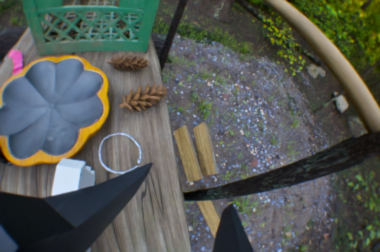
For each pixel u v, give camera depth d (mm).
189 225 817
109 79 319
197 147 1079
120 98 307
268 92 1868
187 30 1886
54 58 247
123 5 265
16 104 190
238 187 294
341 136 2570
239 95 1584
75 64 269
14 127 175
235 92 1540
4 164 156
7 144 149
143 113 312
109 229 191
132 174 72
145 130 296
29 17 186
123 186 62
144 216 221
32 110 208
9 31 640
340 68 124
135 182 69
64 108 239
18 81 199
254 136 1377
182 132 1028
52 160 175
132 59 316
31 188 166
